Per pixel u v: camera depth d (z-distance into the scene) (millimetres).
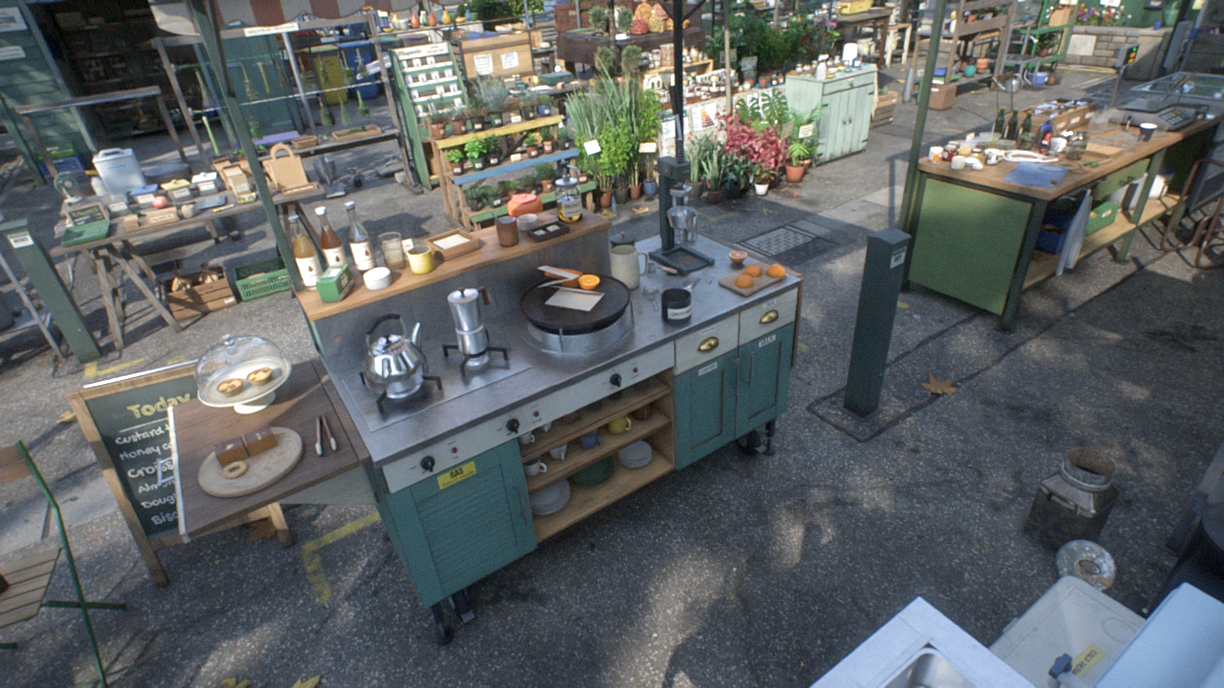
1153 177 4083
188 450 1887
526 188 5404
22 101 7690
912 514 2664
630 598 2415
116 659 2343
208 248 5804
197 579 2629
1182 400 3151
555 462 2349
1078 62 9977
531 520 2256
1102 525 2426
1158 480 2728
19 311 4328
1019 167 3633
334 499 1956
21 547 2847
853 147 6715
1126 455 2864
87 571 2704
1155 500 2638
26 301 4030
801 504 2751
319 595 2522
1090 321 3804
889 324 2972
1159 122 4030
